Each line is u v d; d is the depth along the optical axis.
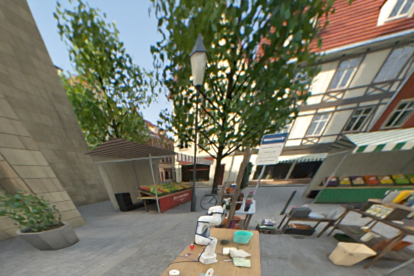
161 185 6.251
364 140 4.604
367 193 5.629
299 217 3.079
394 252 2.106
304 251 2.716
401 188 5.243
